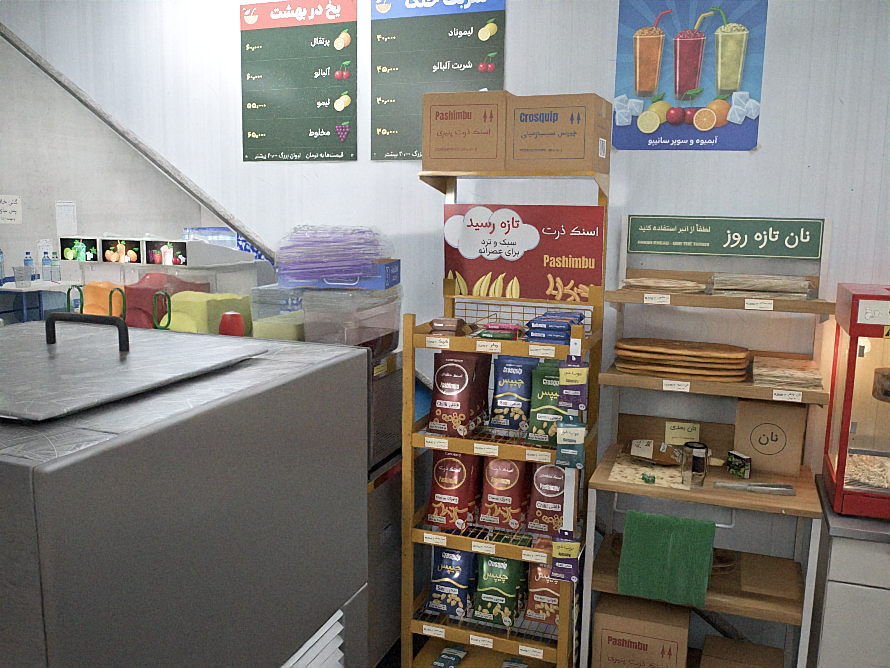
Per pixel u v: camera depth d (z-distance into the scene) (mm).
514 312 2905
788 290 2470
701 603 2428
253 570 691
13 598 496
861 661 2315
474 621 3340
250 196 3442
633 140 2837
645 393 2951
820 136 2621
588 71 2860
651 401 2948
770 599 2516
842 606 2313
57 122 6162
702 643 3003
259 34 3309
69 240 2882
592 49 2844
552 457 2512
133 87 3584
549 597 2797
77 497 495
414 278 3220
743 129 2701
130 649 550
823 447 2755
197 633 621
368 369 887
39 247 6087
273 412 705
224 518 646
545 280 2820
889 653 2284
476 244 2882
